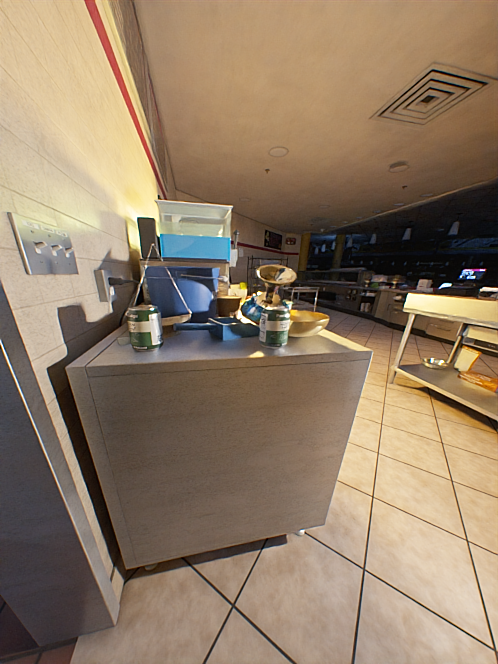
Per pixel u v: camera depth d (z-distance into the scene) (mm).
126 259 890
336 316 5276
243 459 571
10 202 331
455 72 1610
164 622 612
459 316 1414
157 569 721
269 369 482
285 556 761
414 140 2430
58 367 427
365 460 1166
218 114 2099
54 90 454
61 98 478
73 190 510
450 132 2283
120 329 659
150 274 670
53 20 462
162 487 552
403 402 1714
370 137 2395
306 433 581
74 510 436
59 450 399
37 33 409
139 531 596
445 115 2046
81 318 520
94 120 643
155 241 903
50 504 403
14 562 440
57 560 461
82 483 493
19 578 459
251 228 6166
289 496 669
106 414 445
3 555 427
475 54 1484
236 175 3396
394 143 2493
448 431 1401
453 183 3507
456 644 586
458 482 1052
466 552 784
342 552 776
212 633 595
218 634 594
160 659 553
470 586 697
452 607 652
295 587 686
